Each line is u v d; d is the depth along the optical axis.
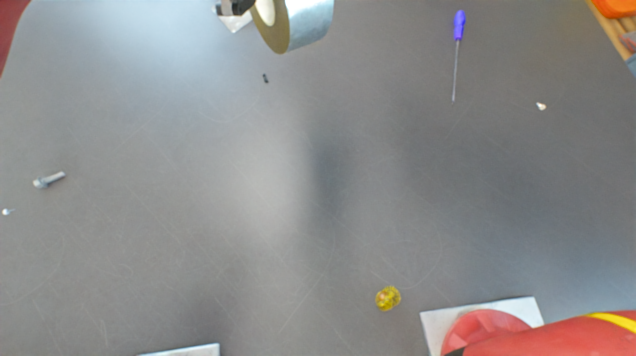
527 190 0.610
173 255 0.563
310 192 0.609
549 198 0.604
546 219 0.588
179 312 0.527
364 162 0.633
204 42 0.757
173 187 0.613
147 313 0.526
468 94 0.698
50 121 0.672
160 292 0.539
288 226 0.583
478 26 0.777
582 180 0.618
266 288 0.541
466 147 0.646
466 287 0.541
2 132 0.661
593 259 0.559
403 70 0.724
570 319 0.235
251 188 0.612
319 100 0.692
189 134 0.659
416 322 0.520
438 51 0.746
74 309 0.528
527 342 0.213
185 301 0.533
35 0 0.813
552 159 0.636
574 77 0.715
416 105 0.686
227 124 0.668
